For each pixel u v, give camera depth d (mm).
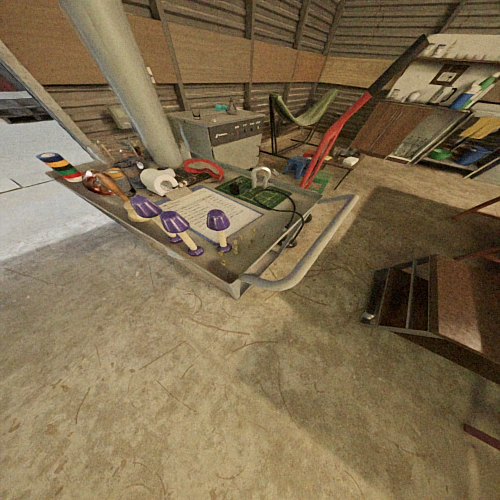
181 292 1011
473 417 713
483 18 1728
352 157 1729
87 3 302
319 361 816
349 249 1344
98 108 1113
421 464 617
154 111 481
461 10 1749
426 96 2245
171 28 1064
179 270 1114
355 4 2032
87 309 912
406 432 671
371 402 725
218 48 1336
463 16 1769
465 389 776
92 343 808
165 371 754
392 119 2357
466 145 2500
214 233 417
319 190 1792
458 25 1814
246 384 740
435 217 1733
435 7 1808
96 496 532
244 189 571
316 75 2574
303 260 268
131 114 479
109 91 1099
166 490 548
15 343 790
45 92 832
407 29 1995
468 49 1836
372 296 1043
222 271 346
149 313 918
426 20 1891
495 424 702
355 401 724
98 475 559
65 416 643
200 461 591
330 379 771
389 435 662
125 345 811
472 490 585
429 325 610
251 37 1470
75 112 1049
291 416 681
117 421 643
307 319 948
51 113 931
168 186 511
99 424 635
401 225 1603
